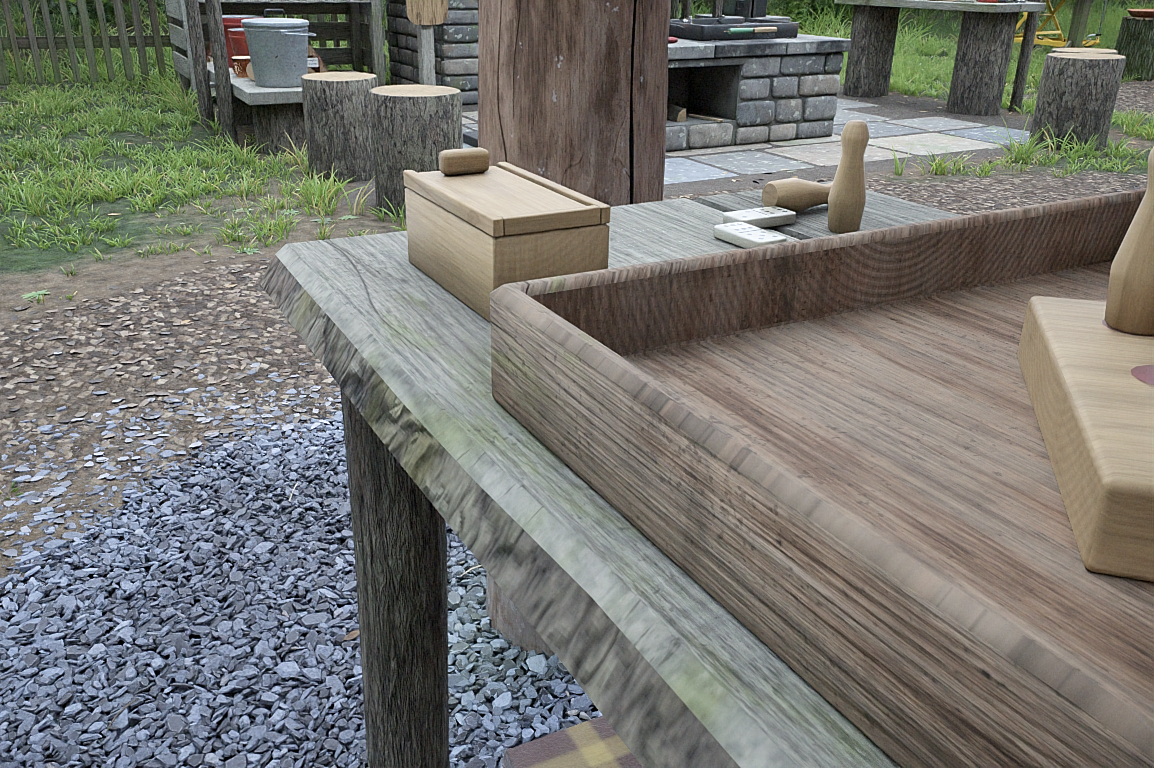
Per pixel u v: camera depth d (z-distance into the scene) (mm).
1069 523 305
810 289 465
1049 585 275
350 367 479
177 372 2243
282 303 584
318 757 1219
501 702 1276
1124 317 372
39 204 3547
